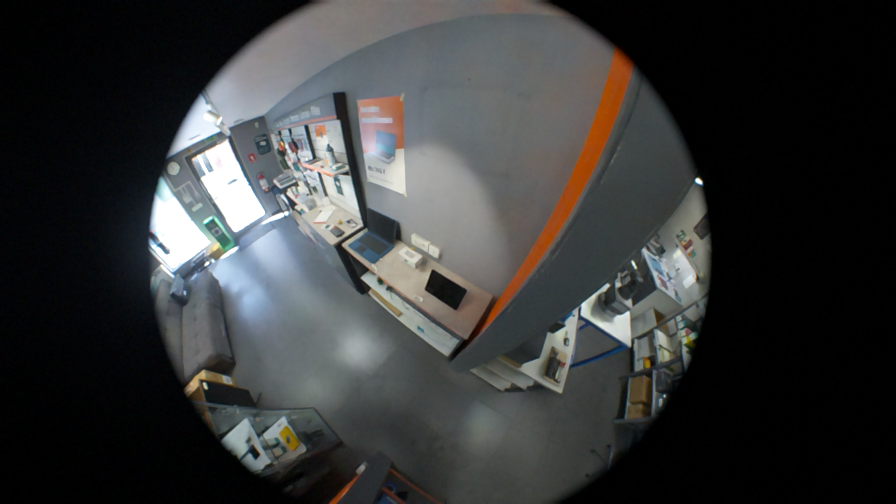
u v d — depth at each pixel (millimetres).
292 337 1537
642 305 1412
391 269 1175
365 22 298
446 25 328
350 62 609
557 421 1027
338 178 1397
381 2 203
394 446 965
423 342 1654
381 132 830
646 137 101
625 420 734
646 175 124
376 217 1283
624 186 154
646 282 1420
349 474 738
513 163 557
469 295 1053
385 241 1346
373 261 1197
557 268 303
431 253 1162
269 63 379
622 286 849
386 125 781
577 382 1258
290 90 1024
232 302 1680
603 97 232
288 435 622
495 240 823
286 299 1855
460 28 319
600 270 240
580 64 229
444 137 657
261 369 1215
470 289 1084
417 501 574
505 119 474
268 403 1004
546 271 324
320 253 2293
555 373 703
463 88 477
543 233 572
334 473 718
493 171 626
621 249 197
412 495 608
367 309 1879
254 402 919
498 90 420
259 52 259
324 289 2018
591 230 221
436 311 973
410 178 927
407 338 1676
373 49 507
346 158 1068
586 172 268
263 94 817
